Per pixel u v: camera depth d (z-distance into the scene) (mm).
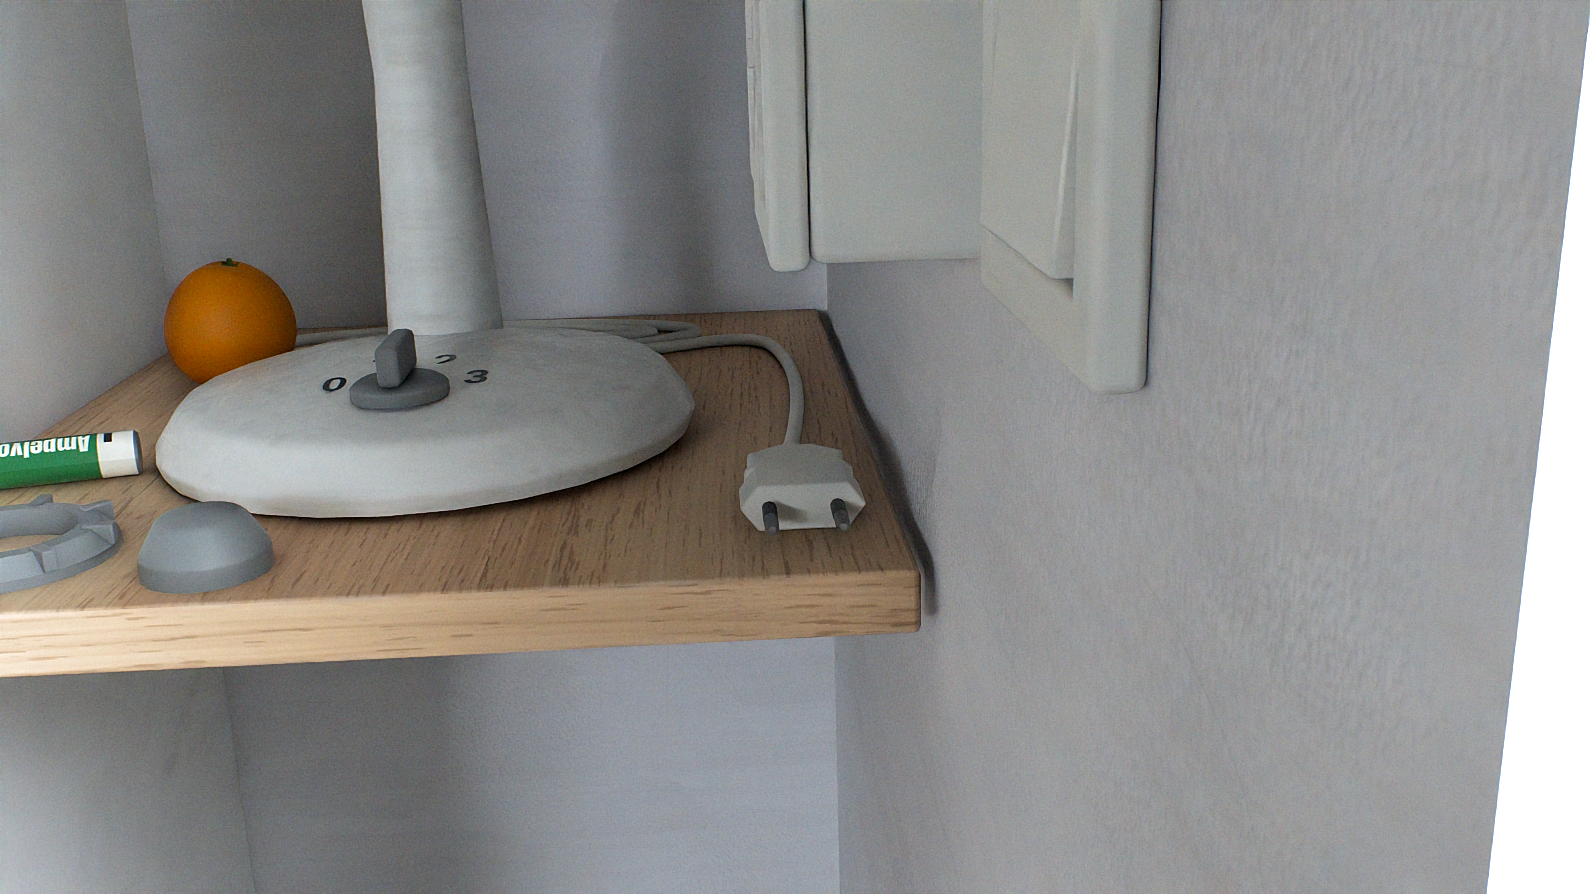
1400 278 122
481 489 438
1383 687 129
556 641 387
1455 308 114
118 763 626
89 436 481
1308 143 140
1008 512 293
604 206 712
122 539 424
